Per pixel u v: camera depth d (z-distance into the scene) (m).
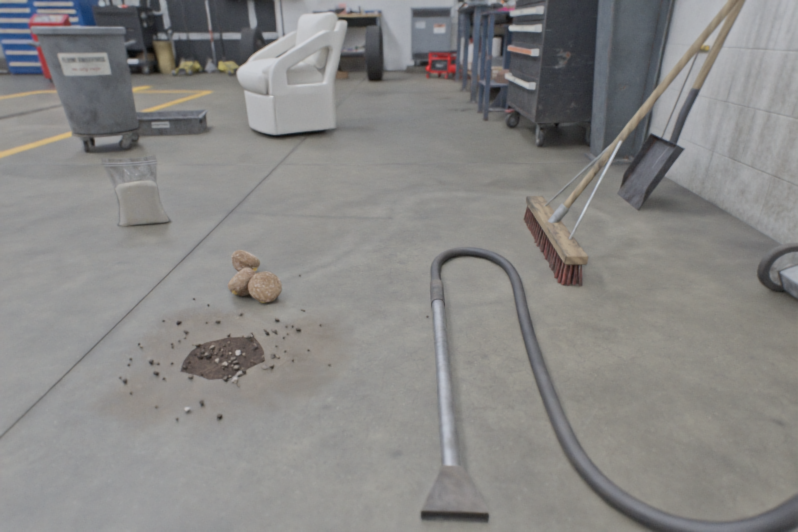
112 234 2.042
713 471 0.922
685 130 2.481
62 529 0.840
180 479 0.924
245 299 1.531
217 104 5.555
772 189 1.887
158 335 1.359
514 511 0.850
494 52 8.494
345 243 1.917
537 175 2.734
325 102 3.801
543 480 0.906
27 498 0.898
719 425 1.025
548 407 1.042
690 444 0.980
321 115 3.829
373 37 7.264
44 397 1.140
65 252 1.883
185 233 2.040
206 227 2.099
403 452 0.969
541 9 3.024
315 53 3.757
